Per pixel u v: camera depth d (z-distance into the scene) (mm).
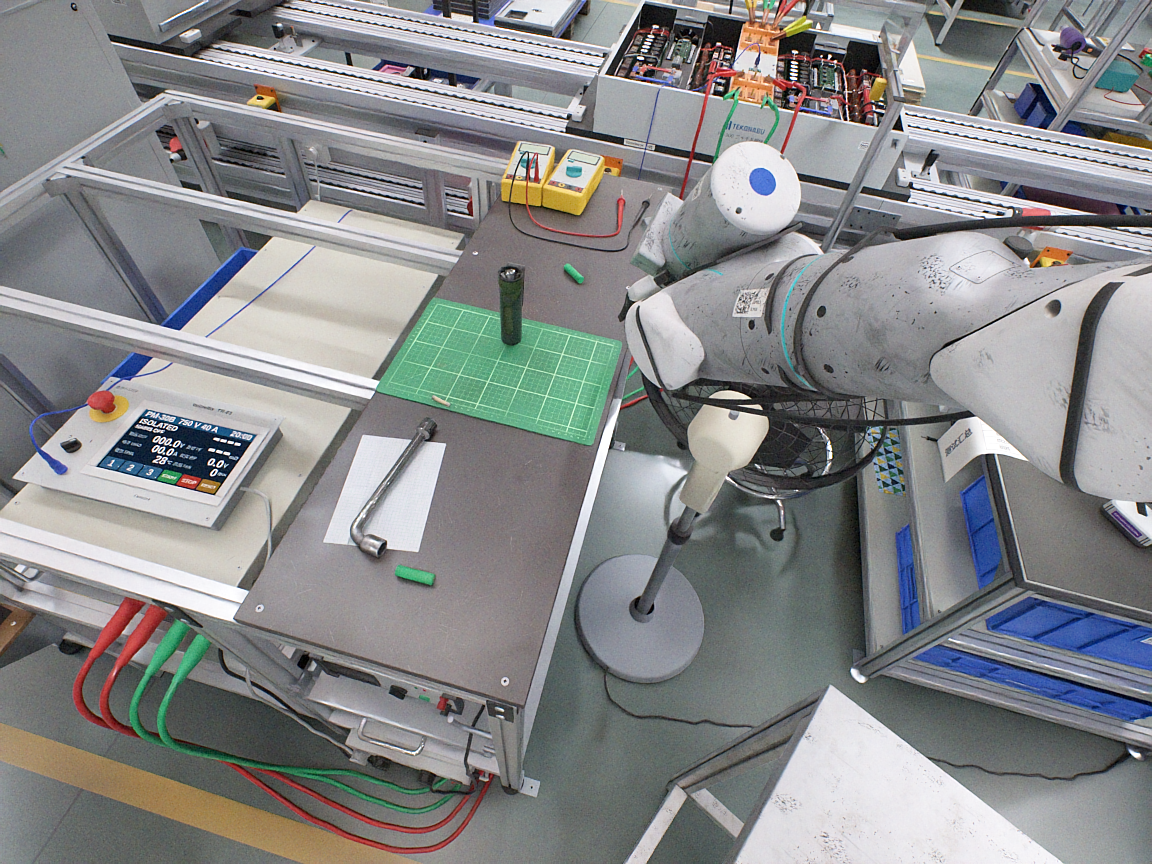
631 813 1468
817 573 1906
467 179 2283
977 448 1322
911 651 1495
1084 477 257
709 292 510
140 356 1535
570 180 1251
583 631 1705
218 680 1321
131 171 1697
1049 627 1320
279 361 969
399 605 721
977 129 2370
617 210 1283
